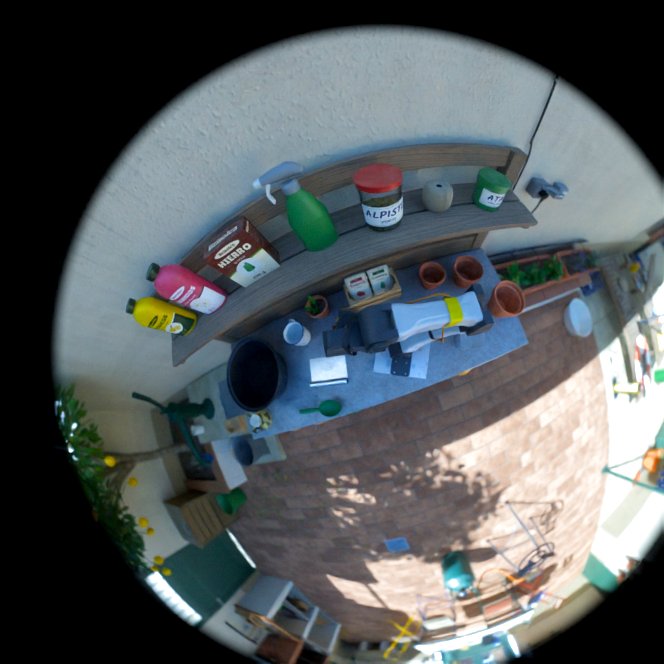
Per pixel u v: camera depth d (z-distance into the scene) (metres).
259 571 1.418
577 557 0.950
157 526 0.580
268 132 0.172
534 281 0.936
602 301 1.482
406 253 0.719
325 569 1.411
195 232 0.295
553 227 0.772
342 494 1.535
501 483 1.417
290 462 1.607
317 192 0.346
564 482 1.309
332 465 1.575
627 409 1.262
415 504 1.471
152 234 0.197
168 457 1.286
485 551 1.300
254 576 1.267
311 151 0.261
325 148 0.265
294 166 0.209
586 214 0.598
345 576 1.381
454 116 0.212
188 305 0.356
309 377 0.794
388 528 1.455
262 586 1.132
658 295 1.074
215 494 1.426
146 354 0.548
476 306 0.378
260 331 0.840
